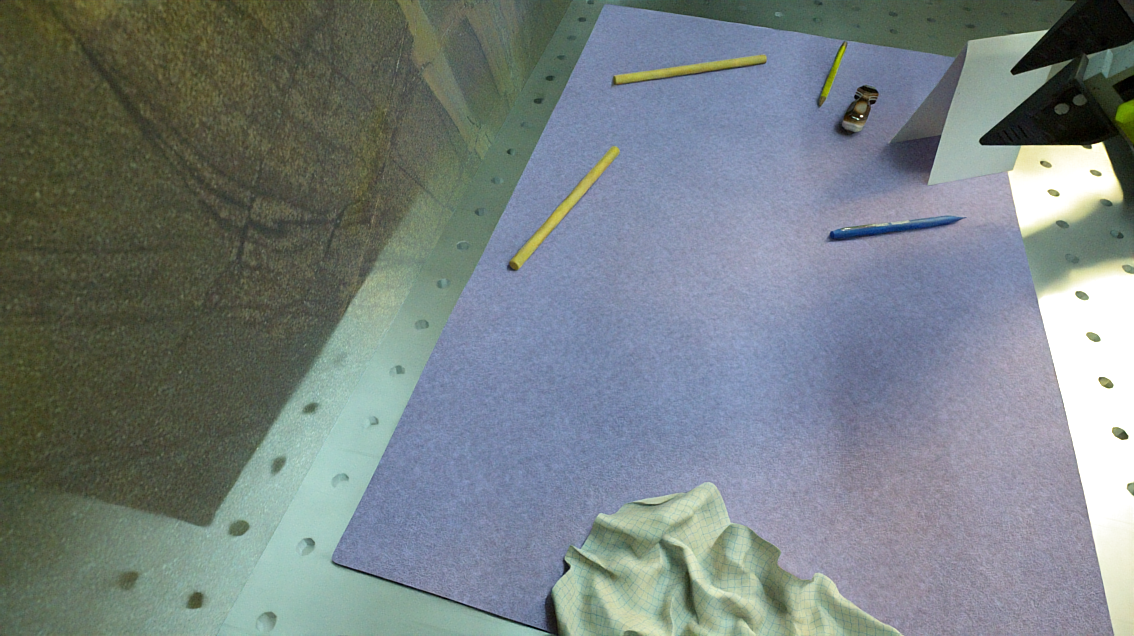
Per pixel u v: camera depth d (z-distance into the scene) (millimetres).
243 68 347
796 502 501
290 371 453
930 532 489
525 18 782
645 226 680
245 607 447
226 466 407
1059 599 462
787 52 897
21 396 266
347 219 484
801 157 758
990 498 507
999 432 543
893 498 505
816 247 669
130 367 317
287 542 474
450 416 537
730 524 456
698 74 857
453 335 588
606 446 525
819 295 629
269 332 420
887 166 752
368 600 452
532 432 530
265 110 371
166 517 364
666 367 573
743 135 780
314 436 505
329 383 510
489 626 444
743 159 752
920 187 731
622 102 814
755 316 611
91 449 305
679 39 910
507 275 633
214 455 393
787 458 523
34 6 239
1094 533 496
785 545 480
